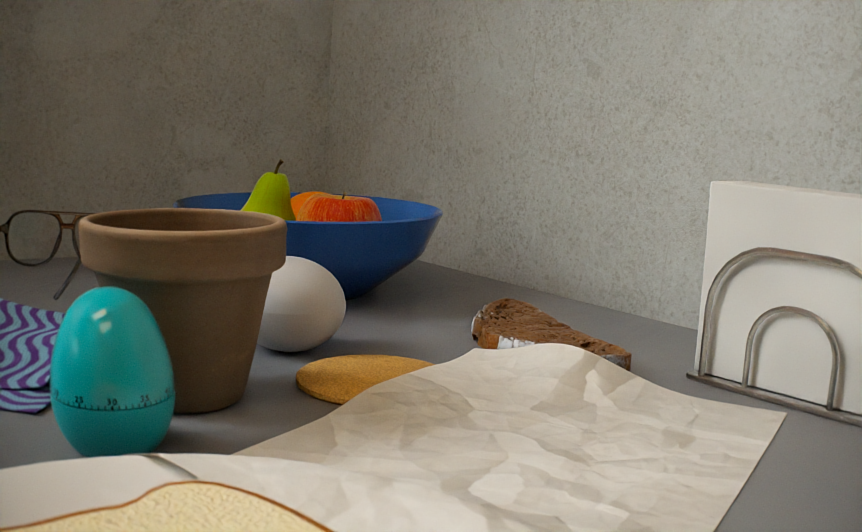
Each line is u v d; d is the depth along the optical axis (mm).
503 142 897
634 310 775
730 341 539
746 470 399
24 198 902
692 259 726
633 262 774
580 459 410
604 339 653
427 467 391
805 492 373
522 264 882
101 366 347
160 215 494
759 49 667
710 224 548
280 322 539
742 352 532
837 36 615
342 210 714
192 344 420
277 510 251
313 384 489
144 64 980
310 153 1146
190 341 419
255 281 435
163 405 368
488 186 917
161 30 988
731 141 692
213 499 253
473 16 926
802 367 500
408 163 1022
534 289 871
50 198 923
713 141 705
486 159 918
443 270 917
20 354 480
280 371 525
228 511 246
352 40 1106
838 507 355
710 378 544
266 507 252
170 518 236
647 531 333
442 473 385
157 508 242
